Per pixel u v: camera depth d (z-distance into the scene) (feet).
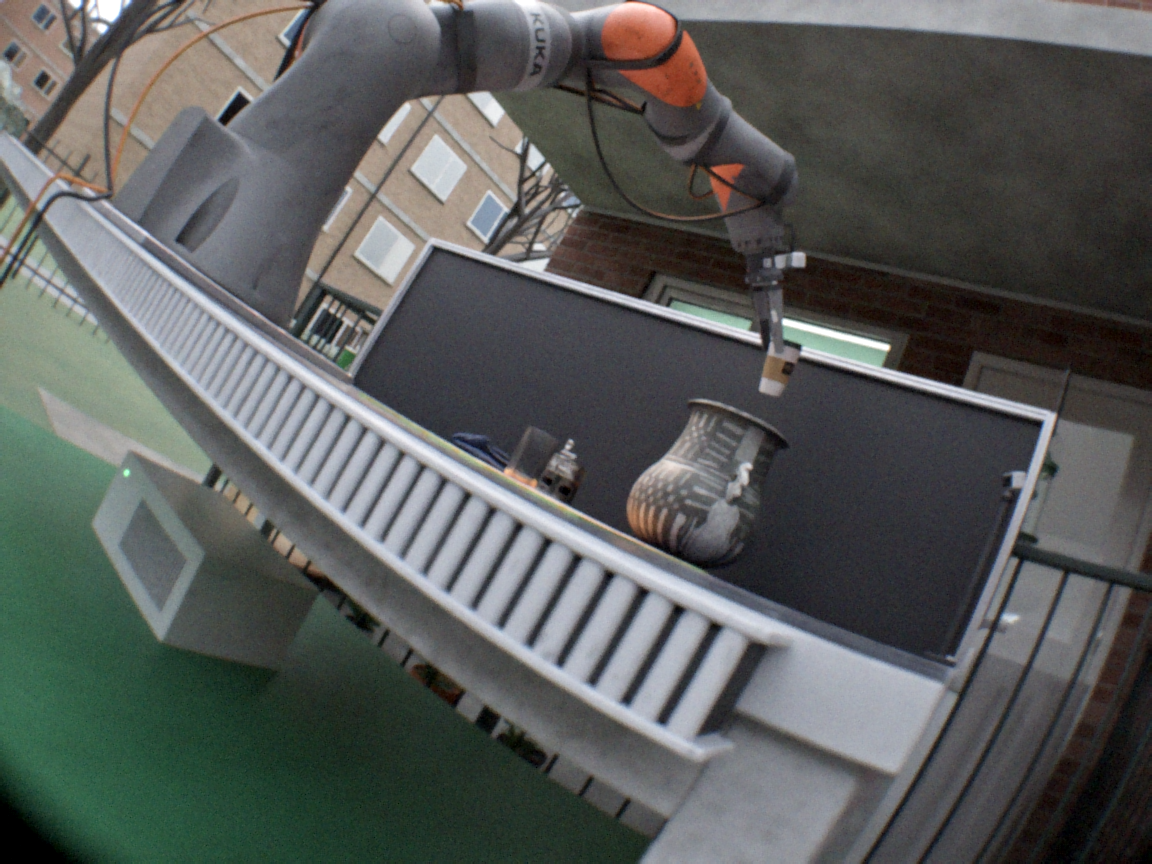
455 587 0.732
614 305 6.448
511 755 4.183
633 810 5.593
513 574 0.715
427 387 6.834
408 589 0.899
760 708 0.617
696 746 0.541
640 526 3.971
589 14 3.754
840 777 0.562
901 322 10.192
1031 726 4.907
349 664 4.424
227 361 1.138
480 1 3.270
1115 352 8.310
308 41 2.806
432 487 0.825
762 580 4.567
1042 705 4.989
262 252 2.431
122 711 2.102
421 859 2.286
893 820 3.356
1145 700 5.281
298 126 2.555
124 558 3.439
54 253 2.293
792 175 4.330
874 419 4.885
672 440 5.484
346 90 2.613
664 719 0.573
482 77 3.261
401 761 3.274
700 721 0.554
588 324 6.452
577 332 6.454
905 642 3.899
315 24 2.762
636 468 5.474
